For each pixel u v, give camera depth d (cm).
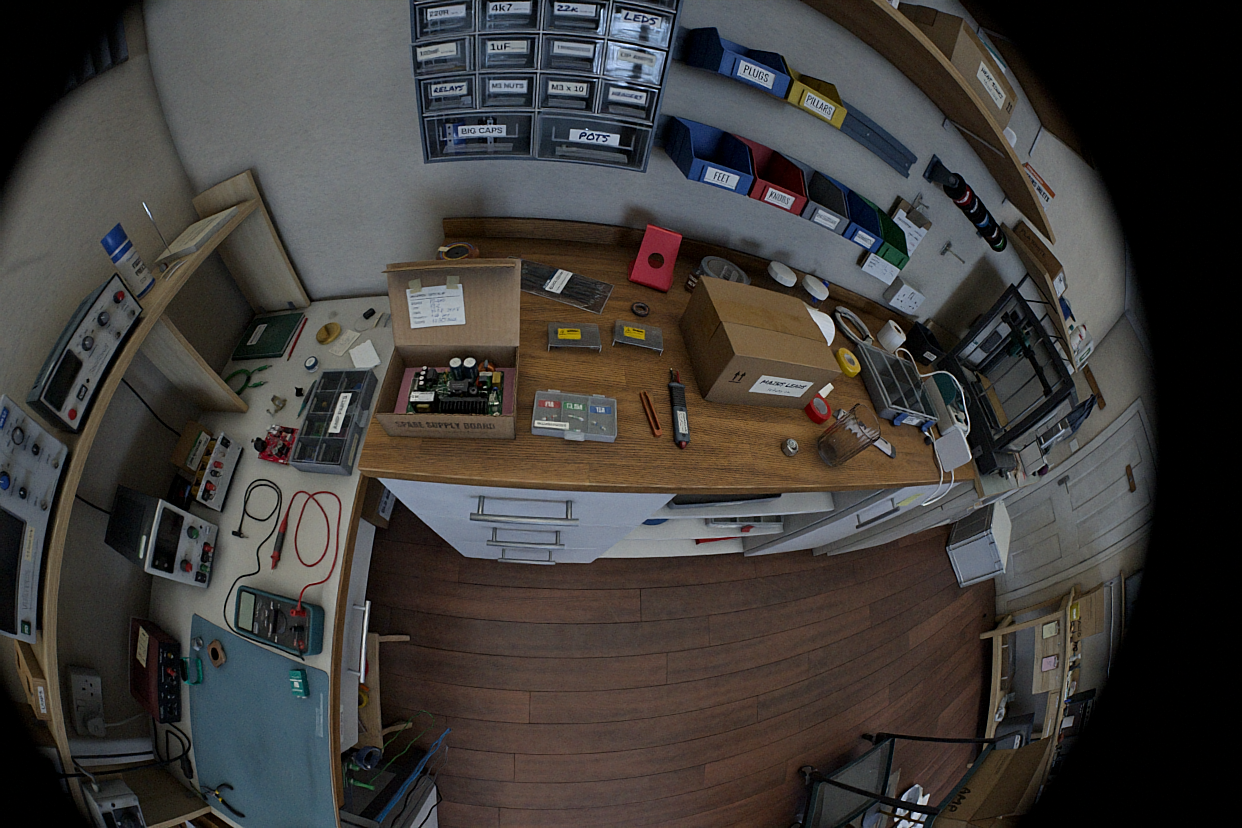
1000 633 67.1
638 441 44.3
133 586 31.4
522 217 63.0
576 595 115.7
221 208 43.1
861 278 63.2
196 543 38.9
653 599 116.0
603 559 122.7
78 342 13.4
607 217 62.7
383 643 100.4
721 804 71.6
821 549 120.4
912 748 62.4
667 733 90.4
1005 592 88.9
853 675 95.0
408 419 38.4
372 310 73.8
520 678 99.8
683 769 82.1
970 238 35.8
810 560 124.1
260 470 53.5
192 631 34.8
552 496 47.9
